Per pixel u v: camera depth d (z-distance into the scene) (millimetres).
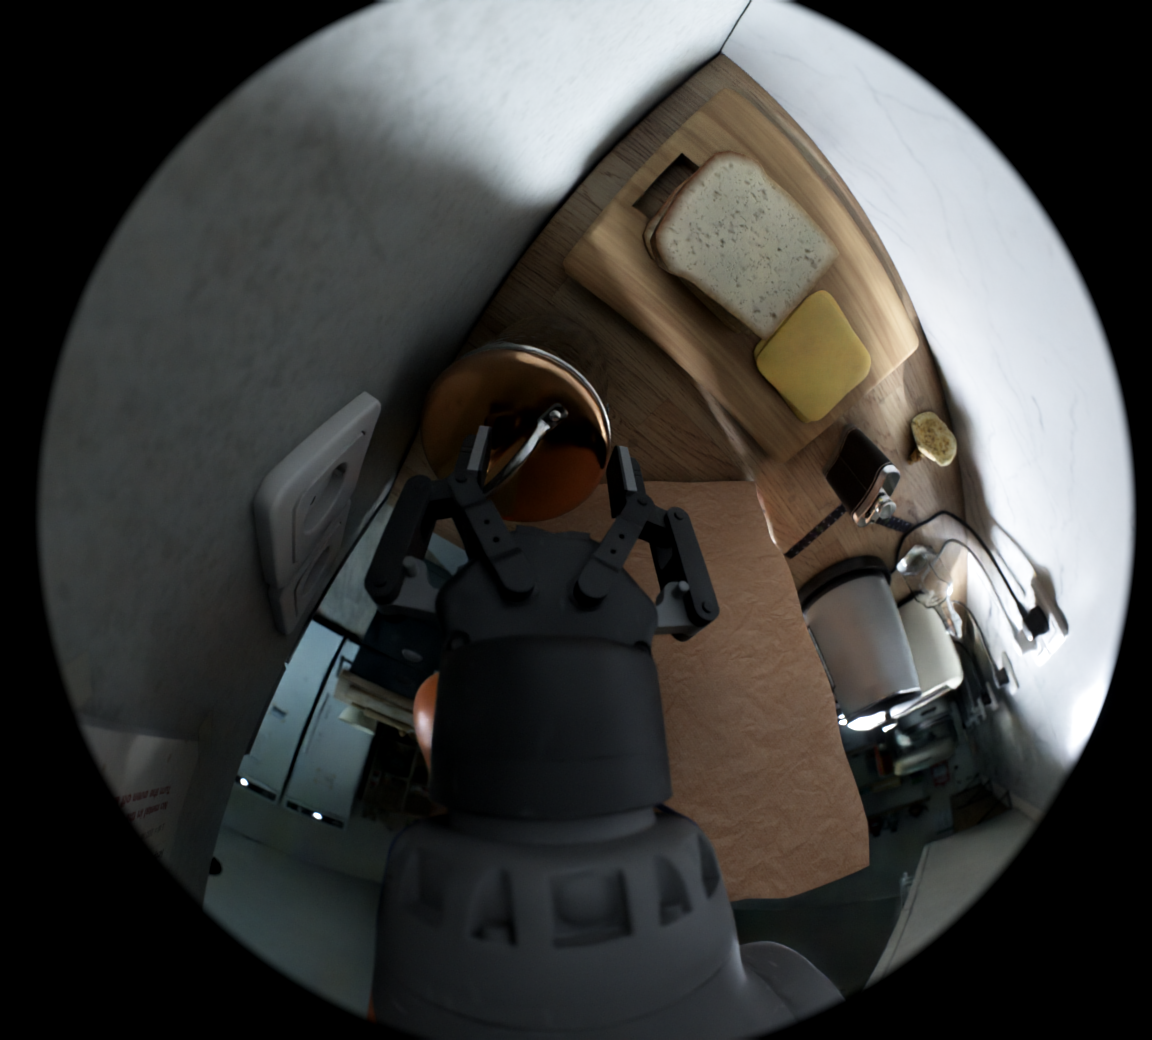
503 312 260
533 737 68
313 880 1299
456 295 173
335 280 66
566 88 67
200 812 73
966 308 129
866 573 406
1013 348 103
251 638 130
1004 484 196
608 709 76
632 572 272
